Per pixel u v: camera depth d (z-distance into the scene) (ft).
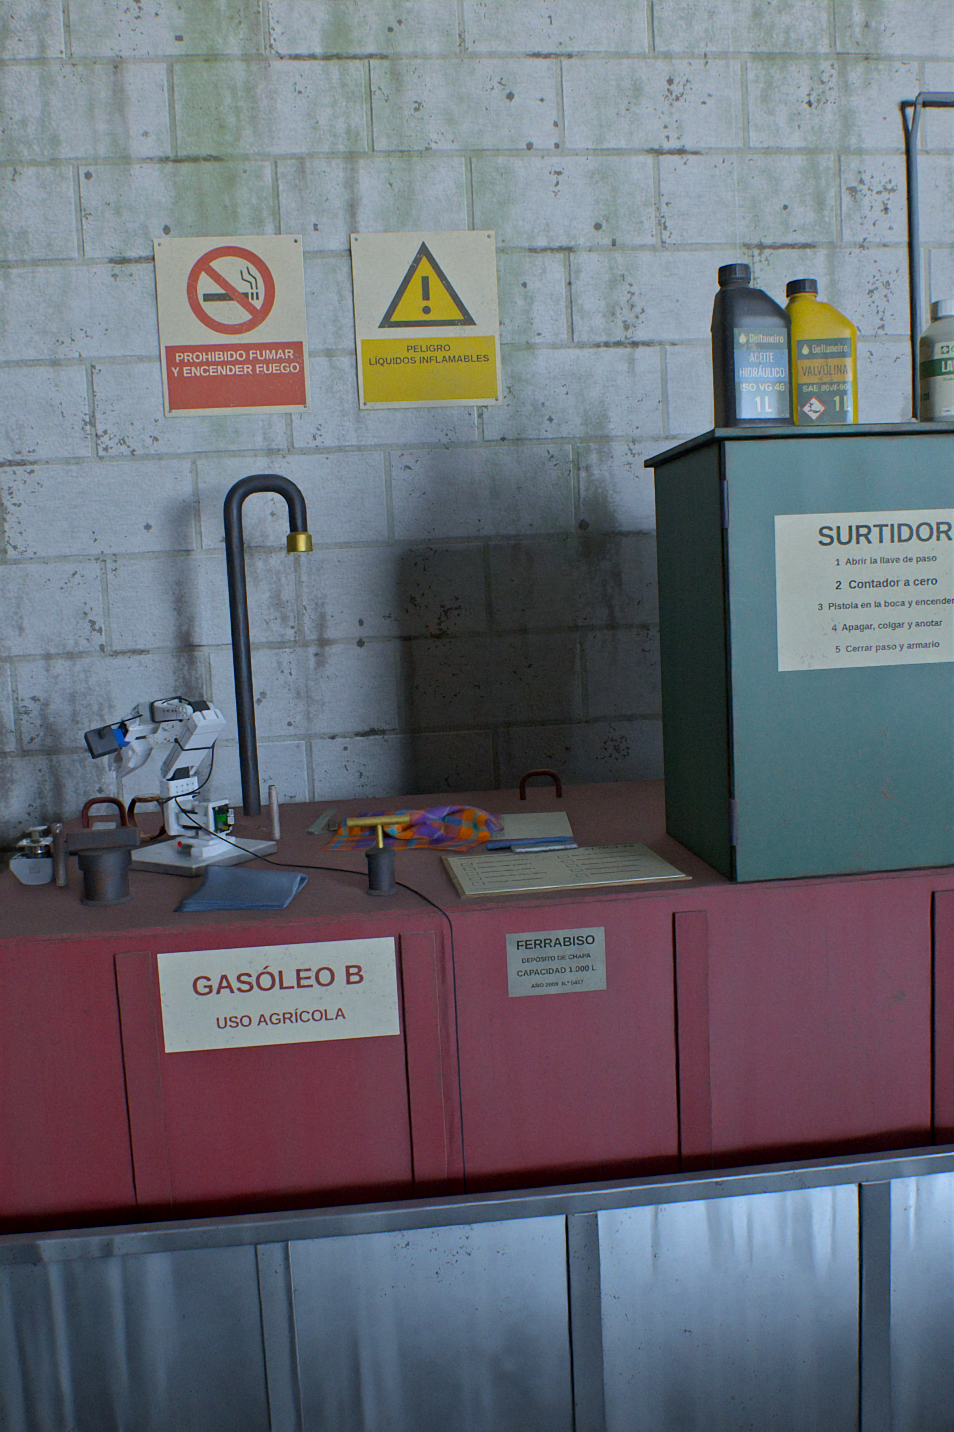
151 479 7.987
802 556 4.985
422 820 6.381
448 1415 4.801
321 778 8.289
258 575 8.117
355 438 8.095
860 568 5.015
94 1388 4.641
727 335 5.224
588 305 8.166
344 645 8.222
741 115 8.153
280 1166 5.036
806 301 5.537
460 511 8.213
